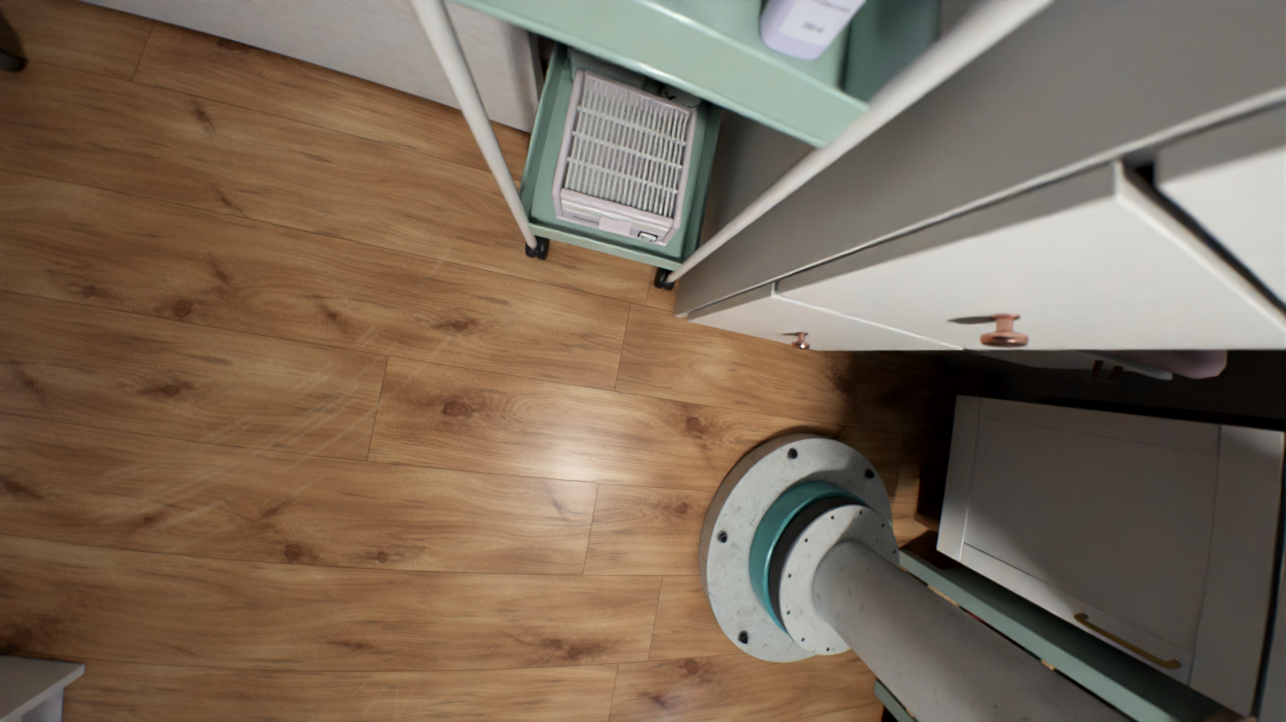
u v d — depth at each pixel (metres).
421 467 0.517
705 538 0.620
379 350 0.504
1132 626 0.419
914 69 0.137
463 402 0.535
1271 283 0.118
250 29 0.420
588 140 0.389
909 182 0.177
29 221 0.380
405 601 0.506
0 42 0.364
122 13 0.408
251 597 0.449
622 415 0.607
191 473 0.433
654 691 0.614
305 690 0.464
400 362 0.511
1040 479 0.558
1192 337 0.194
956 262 0.167
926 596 0.428
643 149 0.408
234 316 0.452
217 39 0.445
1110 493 0.472
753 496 0.624
